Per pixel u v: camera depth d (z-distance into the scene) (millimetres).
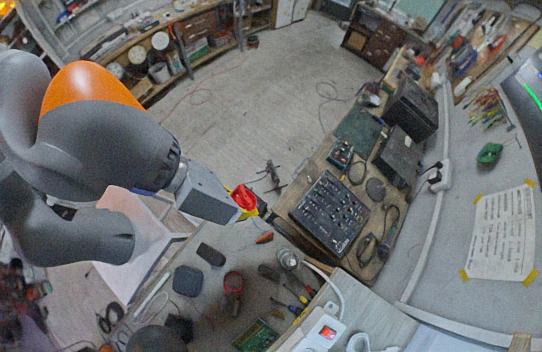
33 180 65
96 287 970
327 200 633
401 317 282
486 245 230
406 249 554
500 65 270
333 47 2482
